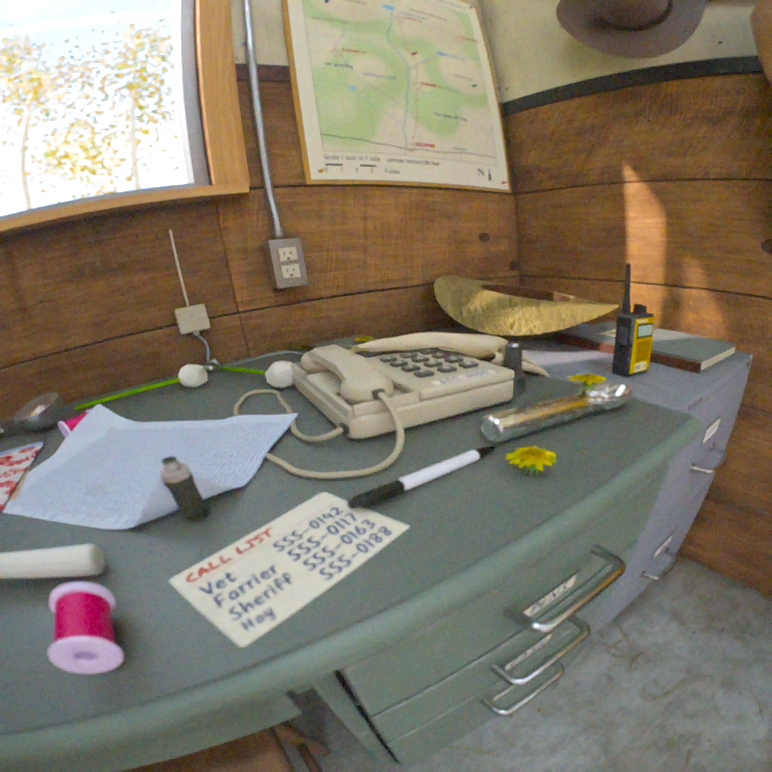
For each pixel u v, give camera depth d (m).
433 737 0.389
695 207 0.618
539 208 0.931
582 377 0.378
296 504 0.282
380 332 0.927
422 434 0.373
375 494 0.270
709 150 0.522
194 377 0.577
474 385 0.392
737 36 0.287
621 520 0.341
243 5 0.424
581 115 0.689
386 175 0.766
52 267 0.532
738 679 0.531
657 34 0.372
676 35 0.345
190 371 0.575
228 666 0.153
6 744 0.087
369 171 0.743
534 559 0.228
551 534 0.232
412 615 0.186
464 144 0.823
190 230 0.632
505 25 0.640
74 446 0.412
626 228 0.771
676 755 0.413
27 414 0.490
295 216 0.720
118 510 0.284
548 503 0.254
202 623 0.179
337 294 0.836
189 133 0.560
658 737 0.469
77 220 0.522
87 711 0.118
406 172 0.785
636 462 0.290
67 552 0.202
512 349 0.435
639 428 0.338
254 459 0.347
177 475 0.246
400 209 0.827
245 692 0.145
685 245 0.679
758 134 0.419
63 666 0.128
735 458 0.753
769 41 0.221
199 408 0.502
